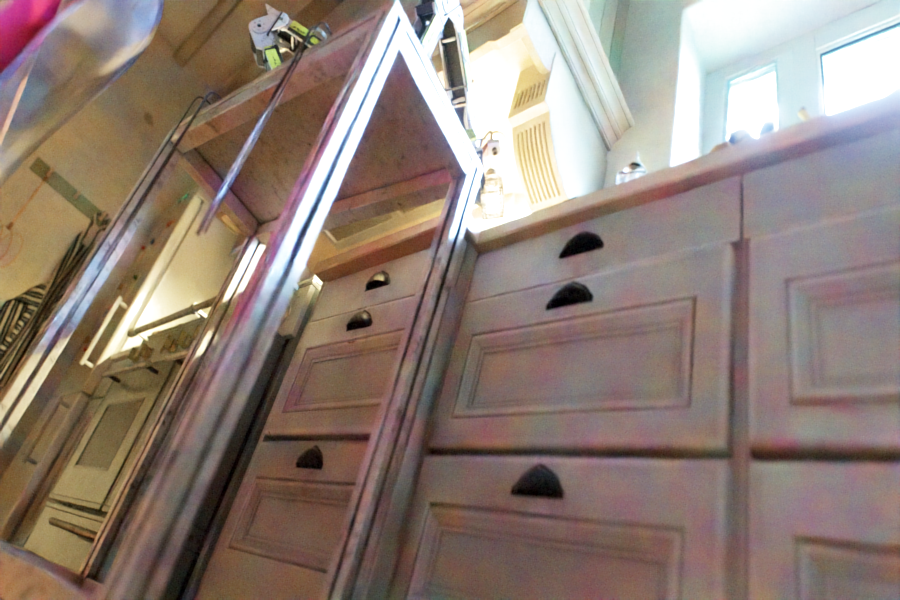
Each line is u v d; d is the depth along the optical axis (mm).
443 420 979
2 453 3014
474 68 1972
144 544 525
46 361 1061
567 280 950
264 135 1227
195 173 1352
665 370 764
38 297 3154
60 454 2579
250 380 631
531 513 775
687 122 2072
